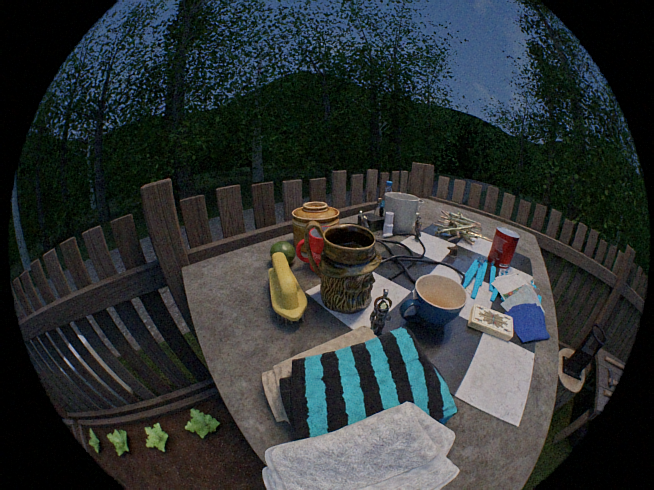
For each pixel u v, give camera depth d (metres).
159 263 0.427
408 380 0.177
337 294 0.341
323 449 0.105
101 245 0.324
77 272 0.254
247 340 0.292
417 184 1.308
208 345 0.268
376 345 0.221
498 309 0.327
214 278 0.443
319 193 0.845
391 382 0.177
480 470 0.064
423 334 0.302
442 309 0.264
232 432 0.474
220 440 0.422
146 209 0.361
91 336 0.290
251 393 0.206
